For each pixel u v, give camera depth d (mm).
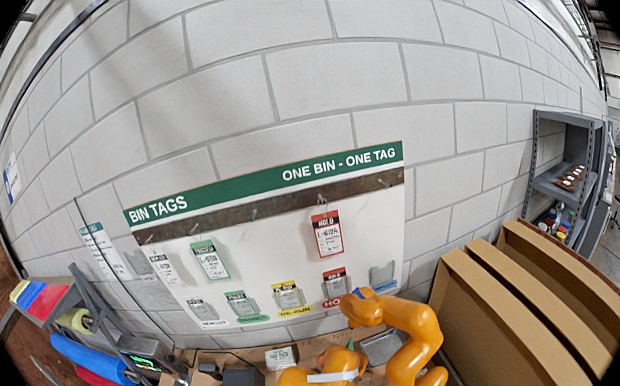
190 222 547
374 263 726
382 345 726
